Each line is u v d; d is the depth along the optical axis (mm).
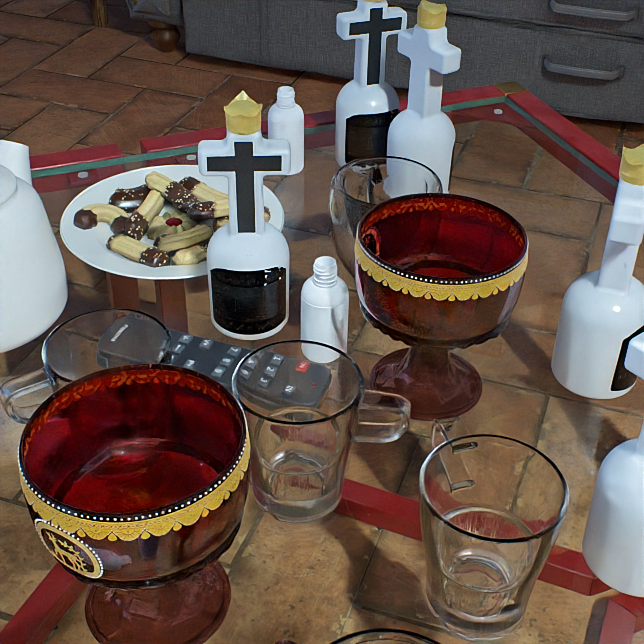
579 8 1797
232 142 707
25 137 1891
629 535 568
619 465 571
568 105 1947
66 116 1968
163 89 2082
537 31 1885
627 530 567
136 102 2027
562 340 733
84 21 2385
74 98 2036
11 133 1902
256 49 2099
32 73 2131
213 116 1983
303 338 762
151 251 851
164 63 2196
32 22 2371
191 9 2099
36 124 1936
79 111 1988
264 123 1110
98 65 2175
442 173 945
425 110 917
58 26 2355
